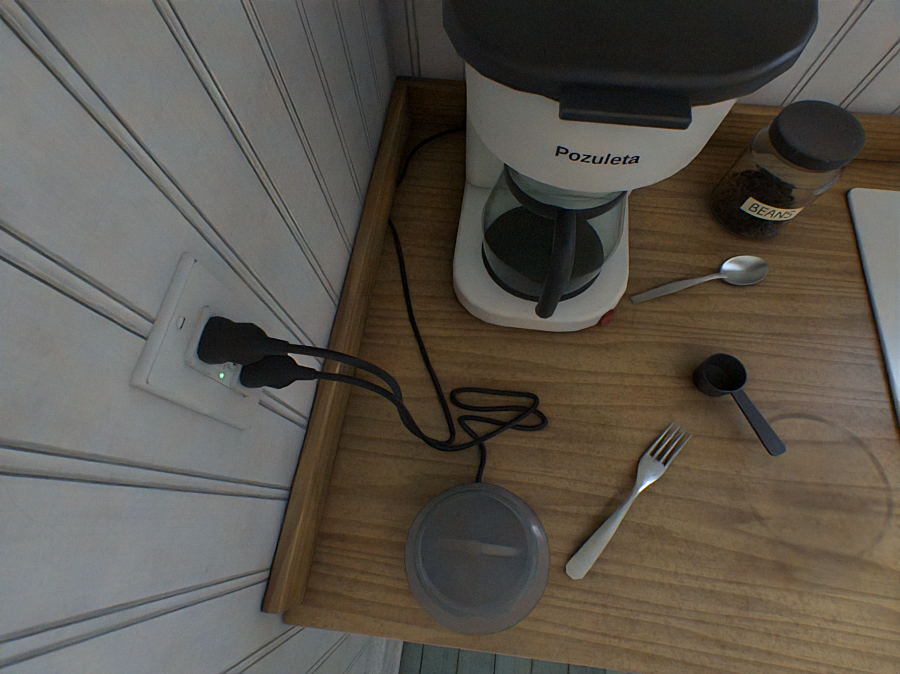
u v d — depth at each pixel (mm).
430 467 467
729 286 544
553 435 478
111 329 189
